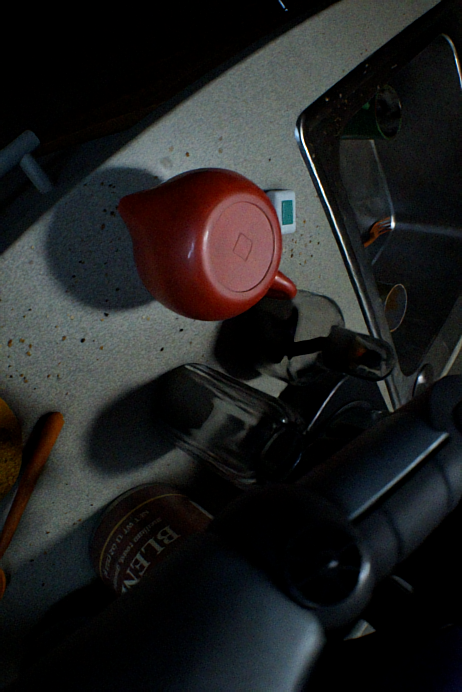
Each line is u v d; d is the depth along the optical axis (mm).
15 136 957
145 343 304
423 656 64
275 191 334
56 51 947
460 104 566
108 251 266
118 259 273
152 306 300
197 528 290
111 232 264
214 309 239
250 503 88
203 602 69
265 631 65
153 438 331
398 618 167
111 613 72
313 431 402
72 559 307
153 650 61
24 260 232
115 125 505
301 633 68
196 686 55
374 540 84
